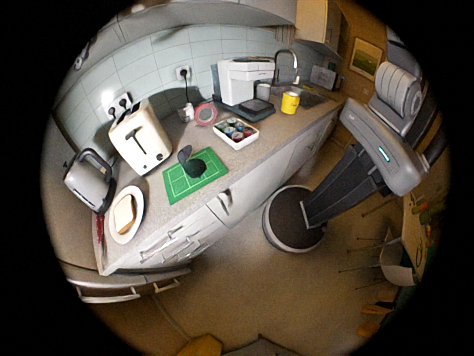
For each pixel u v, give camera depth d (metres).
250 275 0.815
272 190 0.982
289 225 0.827
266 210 0.907
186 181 0.300
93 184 0.179
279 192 0.989
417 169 0.058
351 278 0.632
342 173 0.458
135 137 0.221
